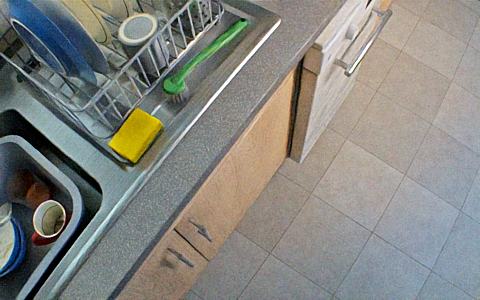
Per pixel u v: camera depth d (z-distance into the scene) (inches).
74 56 23.43
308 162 65.45
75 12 26.03
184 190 26.89
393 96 69.51
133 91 30.34
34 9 20.75
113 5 27.94
